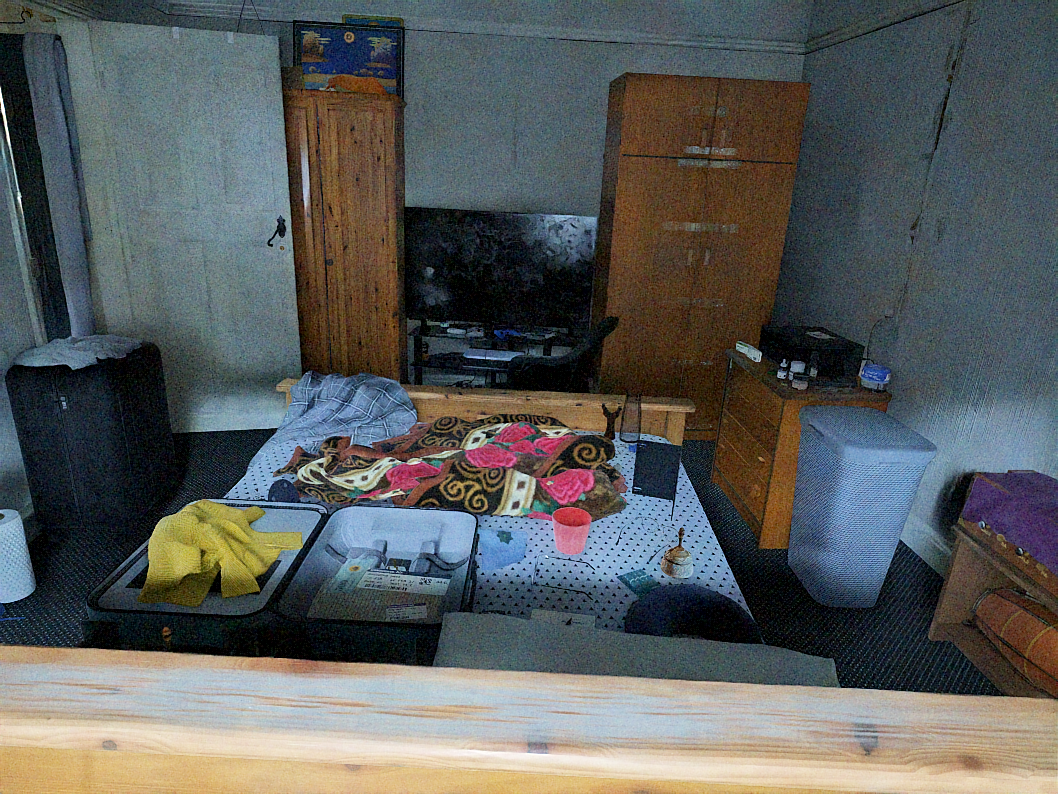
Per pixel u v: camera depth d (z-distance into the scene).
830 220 3.599
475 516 1.754
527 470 2.136
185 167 3.233
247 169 3.299
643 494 2.151
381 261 3.702
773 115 3.327
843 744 0.586
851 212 3.396
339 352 3.854
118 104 3.079
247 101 3.204
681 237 3.497
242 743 0.567
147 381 2.650
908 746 0.587
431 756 0.566
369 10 3.705
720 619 1.433
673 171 3.385
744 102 3.298
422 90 3.855
